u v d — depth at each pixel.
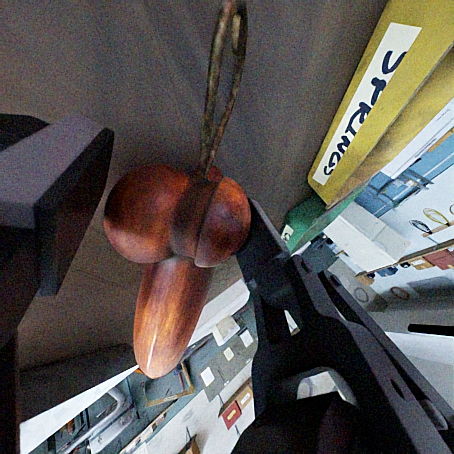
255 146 0.080
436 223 2.519
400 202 2.563
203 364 3.172
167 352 0.081
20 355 0.085
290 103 0.074
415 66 0.065
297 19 0.051
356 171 0.173
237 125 0.065
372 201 3.150
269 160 0.096
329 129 0.109
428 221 2.588
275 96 0.066
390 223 3.084
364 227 2.618
